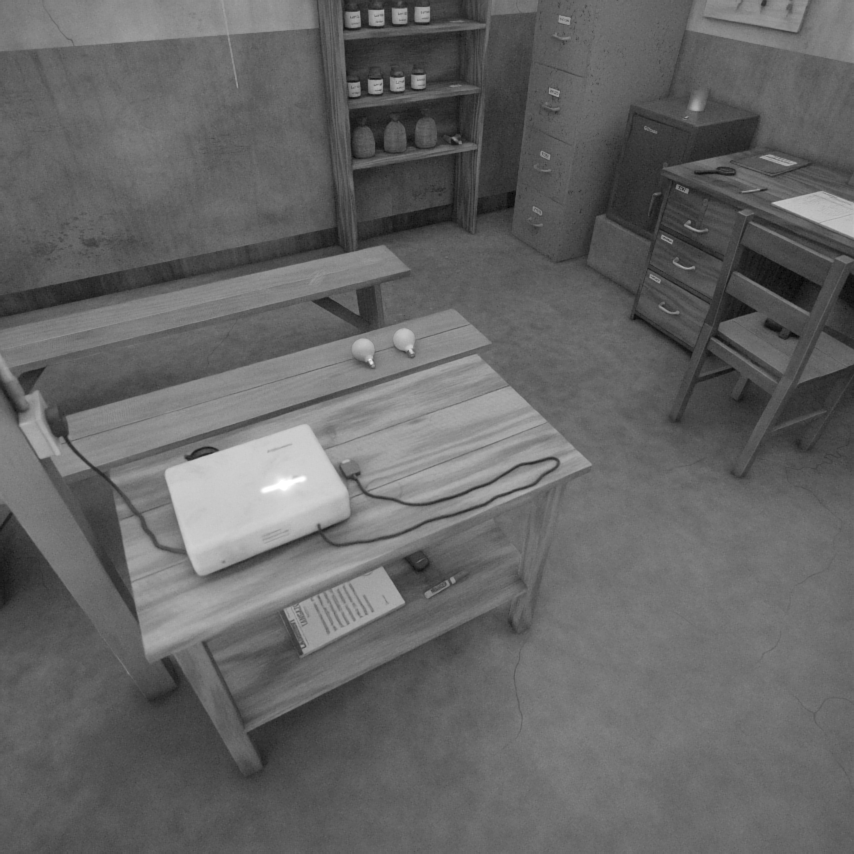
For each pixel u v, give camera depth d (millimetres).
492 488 1236
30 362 2027
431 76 3358
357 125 3325
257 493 1094
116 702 1608
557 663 1700
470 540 1714
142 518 1160
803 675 1680
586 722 1579
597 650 1730
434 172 3741
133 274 3240
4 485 1023
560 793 1453
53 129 2691
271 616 1528
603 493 2187
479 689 1642
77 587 1242
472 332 2187
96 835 1380
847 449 2374
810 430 2309
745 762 1509
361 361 2047
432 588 1578
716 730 1567
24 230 2873
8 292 3002
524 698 1625
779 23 2596
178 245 3262
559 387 2658
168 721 1572
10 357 2045
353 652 1458
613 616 1813
